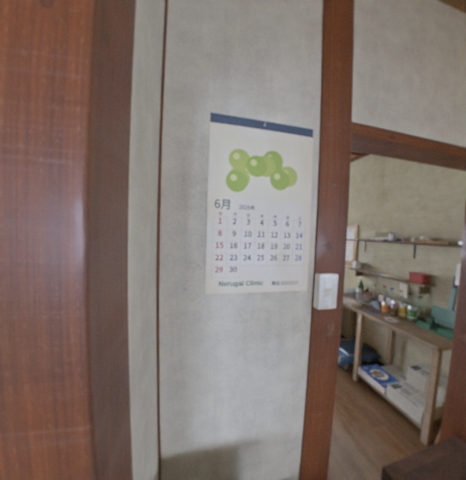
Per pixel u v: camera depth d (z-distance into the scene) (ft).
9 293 0.563
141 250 1.363
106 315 0.753
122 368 0.927
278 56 2.103
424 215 5.696
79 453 0.626
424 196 5.699
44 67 0.550
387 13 2.378
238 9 1.984
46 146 0.564
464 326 3.364
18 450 0.585
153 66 1.503
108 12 0.664
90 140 0.603
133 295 1.193
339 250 2.361
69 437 0.617
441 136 2.666
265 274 2.172
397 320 5.439
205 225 2.035
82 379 0.618
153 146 1.641
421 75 2.540
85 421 0.625
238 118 2.032
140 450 1.335
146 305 1.535
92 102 0.602
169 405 2.051
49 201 0.574
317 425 2.438
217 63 1.971
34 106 0.551
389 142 2.491
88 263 0.617
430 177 5.543
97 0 0.586
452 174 5.027
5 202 0.549
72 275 0.598
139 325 1.334
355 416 4.948
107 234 0.753
